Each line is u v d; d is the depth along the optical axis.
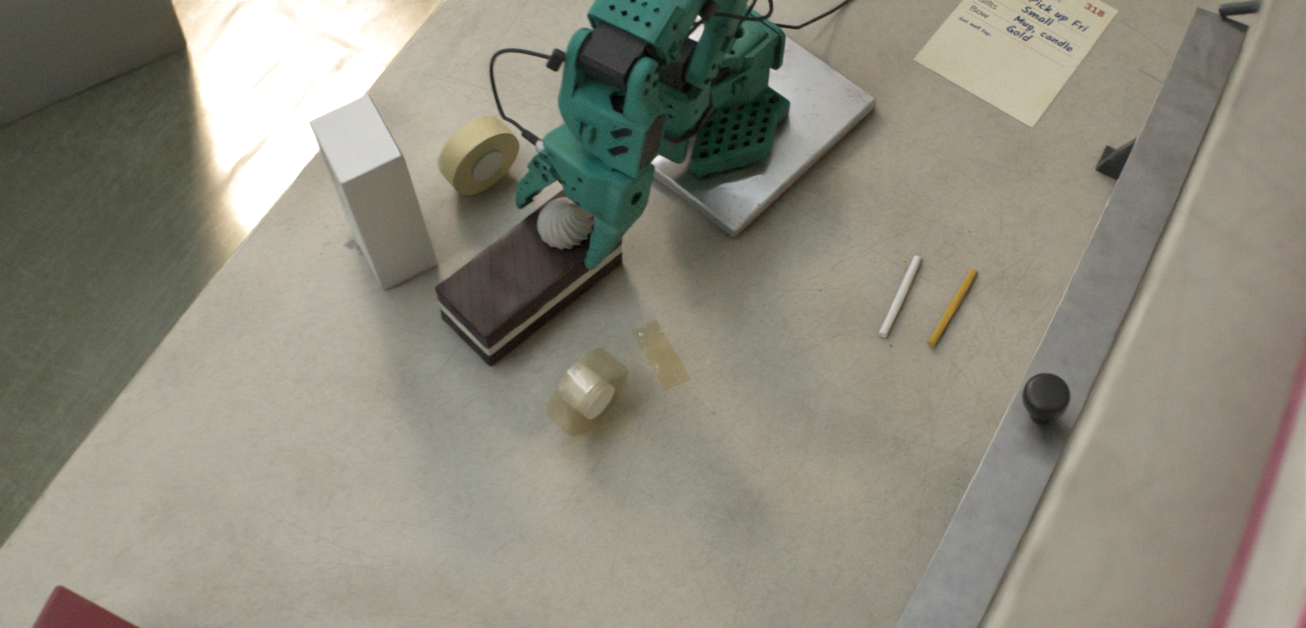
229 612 0.929
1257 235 0.362
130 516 0.960
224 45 2.309
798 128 1.104
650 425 0.997
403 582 0.941
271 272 1.053
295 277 1.051
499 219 1.076
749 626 0.929
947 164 1.104
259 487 0.972
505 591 0.939
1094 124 1.124
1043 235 1.074
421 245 1.025
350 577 0.943
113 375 2.022
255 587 0.938
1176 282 0.355
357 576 0.943
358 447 0.987
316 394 1.006
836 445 0.991
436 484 0.975
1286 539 0.276
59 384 2.014
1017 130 1.120
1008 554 0.735
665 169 1.084
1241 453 0.333
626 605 0.936
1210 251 0.359
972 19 1.173
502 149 1.065
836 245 1.068
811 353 1.025
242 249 1.062
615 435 0.993
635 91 0.888
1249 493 0.328
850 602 0.937
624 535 0.959
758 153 1.077
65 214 2.152
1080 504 0.326
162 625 0.924
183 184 2.179
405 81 1.138
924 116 1.125
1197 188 0.369
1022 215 1.082
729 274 1.055
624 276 1.054
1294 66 0.389
